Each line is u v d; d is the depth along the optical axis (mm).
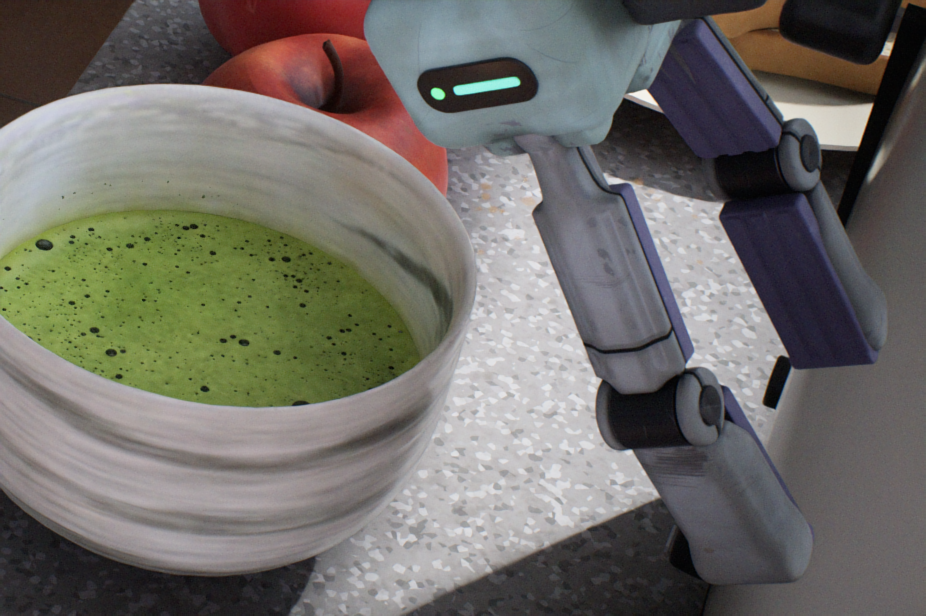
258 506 580
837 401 537
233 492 576
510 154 398
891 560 536
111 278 646
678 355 405
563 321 726
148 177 664
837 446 539
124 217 667
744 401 709
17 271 644
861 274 456
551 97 378
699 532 425
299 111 655
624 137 802
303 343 637
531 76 376
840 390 536
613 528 662
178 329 634
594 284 402
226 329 637
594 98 378
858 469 534
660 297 402
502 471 673
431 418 602
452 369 603
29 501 599
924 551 530
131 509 582
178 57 804
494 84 380
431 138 395
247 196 668
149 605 619
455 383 699
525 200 769
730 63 427
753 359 724
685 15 379
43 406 576
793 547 425
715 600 597
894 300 519
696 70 426
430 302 633
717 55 424
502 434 685
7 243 646
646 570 651
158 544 587
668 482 419
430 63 384
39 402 576
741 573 428
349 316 647
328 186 657
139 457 572
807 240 444
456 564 644
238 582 629
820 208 445
